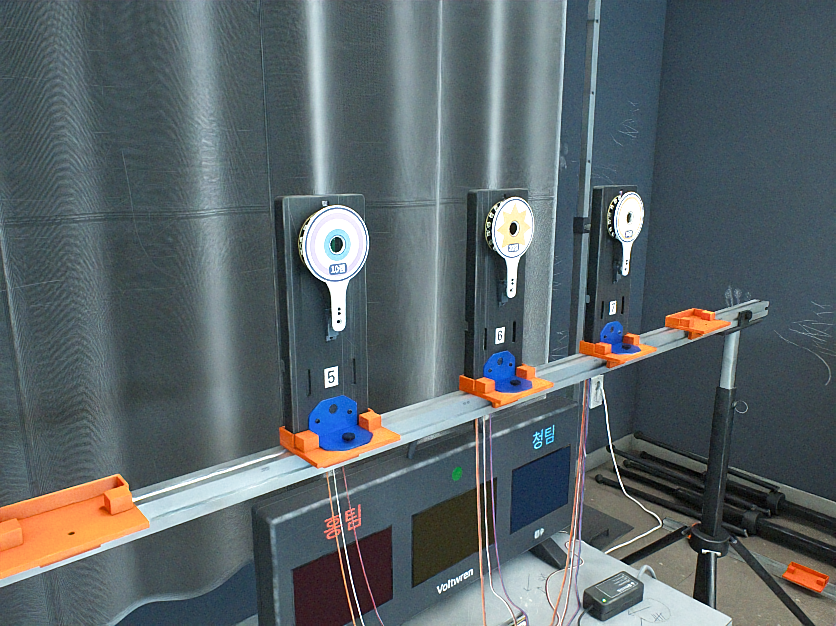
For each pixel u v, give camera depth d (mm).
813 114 2166
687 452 2563
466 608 1007
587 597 995
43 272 1028
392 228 1459
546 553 1117
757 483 2363
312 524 788
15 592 1102
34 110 984
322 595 816
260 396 1358
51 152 1010
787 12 2180
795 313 2298
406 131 1447
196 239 1172
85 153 1061
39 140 995
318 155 1313
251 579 1685
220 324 1256
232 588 1652
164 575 1274
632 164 2519
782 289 2319
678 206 2566
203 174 1172
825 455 2292
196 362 1209
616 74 2351
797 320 2297
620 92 2386
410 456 907
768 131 2278
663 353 2709
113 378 1158
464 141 1606
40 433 1057
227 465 628
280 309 638
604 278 980
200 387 1224
